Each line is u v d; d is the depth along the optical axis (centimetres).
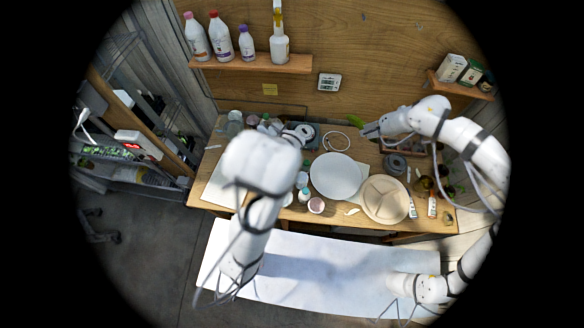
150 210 179.3
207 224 173.9
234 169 26.6
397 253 81.4
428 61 72.6
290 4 61.9
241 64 75.9
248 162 26.0
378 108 101.4
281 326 135.7
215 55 79.4
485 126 80.6
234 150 26.4
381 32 66.1
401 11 58.0
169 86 106.6
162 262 157.0
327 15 63.8
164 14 68.6
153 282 148.5
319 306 72.5
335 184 98.5
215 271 78.8
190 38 67.4
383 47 71.2
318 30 69.2
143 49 84.3
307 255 82.1
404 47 69.5
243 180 27.1
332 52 76.7
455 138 37.1
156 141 72.4
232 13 66.4
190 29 65.1
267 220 32.3
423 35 63.7
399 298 72.5
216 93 106.1
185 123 140.1
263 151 26.4
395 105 97.6
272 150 26.7
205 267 79.5
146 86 107.9
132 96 76.5
